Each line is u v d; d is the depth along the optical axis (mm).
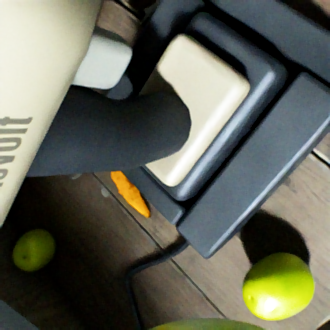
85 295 380
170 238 312
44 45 65
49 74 72
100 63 118
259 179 213
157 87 209
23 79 67
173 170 209
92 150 132
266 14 210
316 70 199
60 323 375
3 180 86
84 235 371
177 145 196
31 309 369
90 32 80
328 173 237
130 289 338
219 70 188
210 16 209
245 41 199
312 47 198
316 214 244
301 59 202
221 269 288
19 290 379
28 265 354
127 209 336
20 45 62
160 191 253
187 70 197
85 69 115
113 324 361
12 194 99
